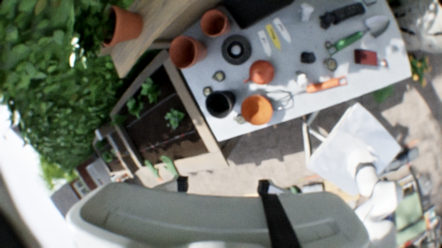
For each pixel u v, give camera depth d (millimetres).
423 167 616
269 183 143
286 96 510
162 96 953
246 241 65
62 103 639
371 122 485
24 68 193
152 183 3297
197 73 651
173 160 1193
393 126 849
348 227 57
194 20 522
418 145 660
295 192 1599
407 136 756
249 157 1770
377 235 194
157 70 885
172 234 67
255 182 1895
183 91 786
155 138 1182
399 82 680
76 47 180
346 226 58
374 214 280
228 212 87
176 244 60
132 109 1062
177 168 1105
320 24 366
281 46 463
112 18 231
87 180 5076
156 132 1138
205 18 456
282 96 539
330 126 1219
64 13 191
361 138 537
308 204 89
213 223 76
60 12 176
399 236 423
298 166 1537
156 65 791
